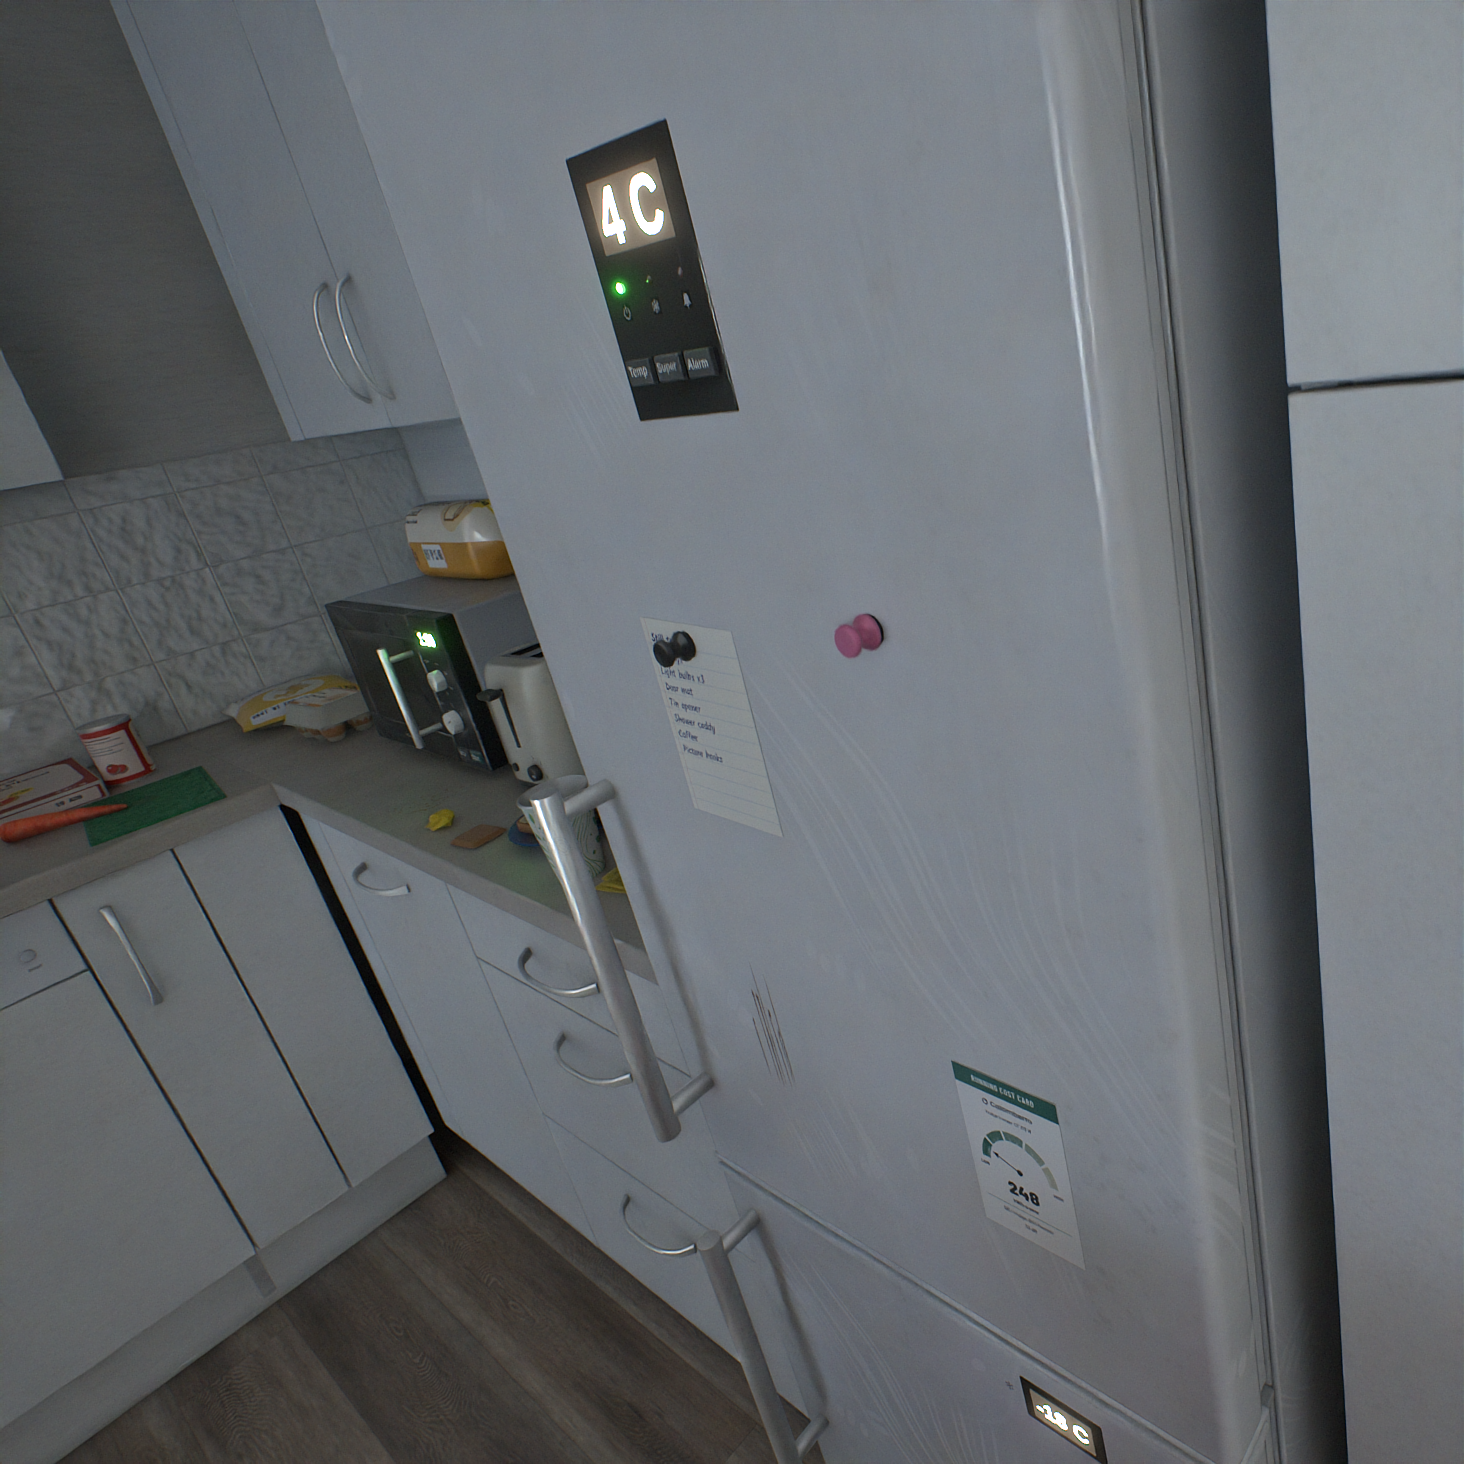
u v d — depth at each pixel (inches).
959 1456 36.20
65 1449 63.40
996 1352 31.29
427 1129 76.87
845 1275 36.08
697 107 18.86
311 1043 69.93
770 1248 39.52
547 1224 74.86
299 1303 71.59
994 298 16.58
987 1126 26.47
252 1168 67.82
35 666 72.43
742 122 18.35
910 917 24.96
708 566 24.35
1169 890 19.71
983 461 18.04
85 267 72.65
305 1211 70.67
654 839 31.80
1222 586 20.16
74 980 59.53
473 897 52.52
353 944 91.32
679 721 27.96
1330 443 16.65
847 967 27.72
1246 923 22.86
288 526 83.91
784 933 29.11
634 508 25.29
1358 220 15.10
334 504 86.43
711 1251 37.11
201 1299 68.43
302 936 68.84
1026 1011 23.59
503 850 50.80
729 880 29.87
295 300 63.57
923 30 15.48
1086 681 18.59
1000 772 20.95
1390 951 19.80
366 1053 72.85
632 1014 33.37
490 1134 70.27
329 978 70.43
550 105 21.31
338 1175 72.15
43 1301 59.84
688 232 20.23
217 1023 65.42
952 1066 26.37
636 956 40.49
